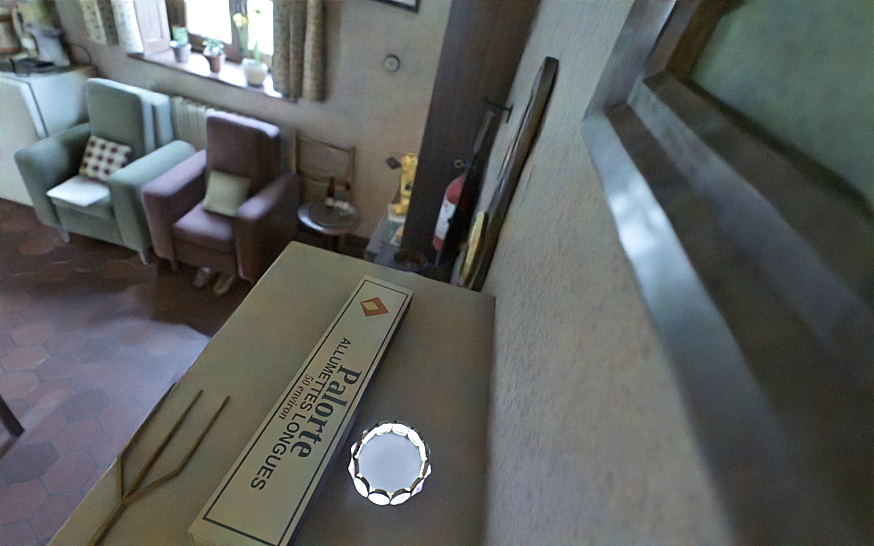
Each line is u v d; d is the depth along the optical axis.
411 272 1.697
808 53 0.123
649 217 0.140
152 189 2.255
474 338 0.503
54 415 1.855
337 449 0.345
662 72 0.192
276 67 2.416
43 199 2.384
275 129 2.522
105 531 0.282
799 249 0.088
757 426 0.077
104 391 1.986
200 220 2.395
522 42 1.332
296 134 2.736
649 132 0.179
